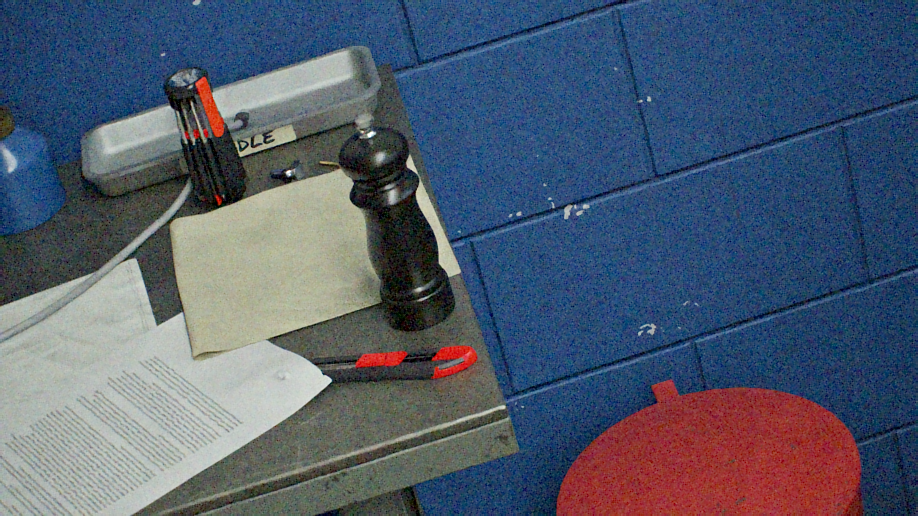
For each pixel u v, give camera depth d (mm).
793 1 2293
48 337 1940
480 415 1698
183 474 1722
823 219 2426
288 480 1696
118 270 2006
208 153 2018
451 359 1749
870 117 2375
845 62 2338
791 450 2249
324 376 1772
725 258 2428
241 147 2116
